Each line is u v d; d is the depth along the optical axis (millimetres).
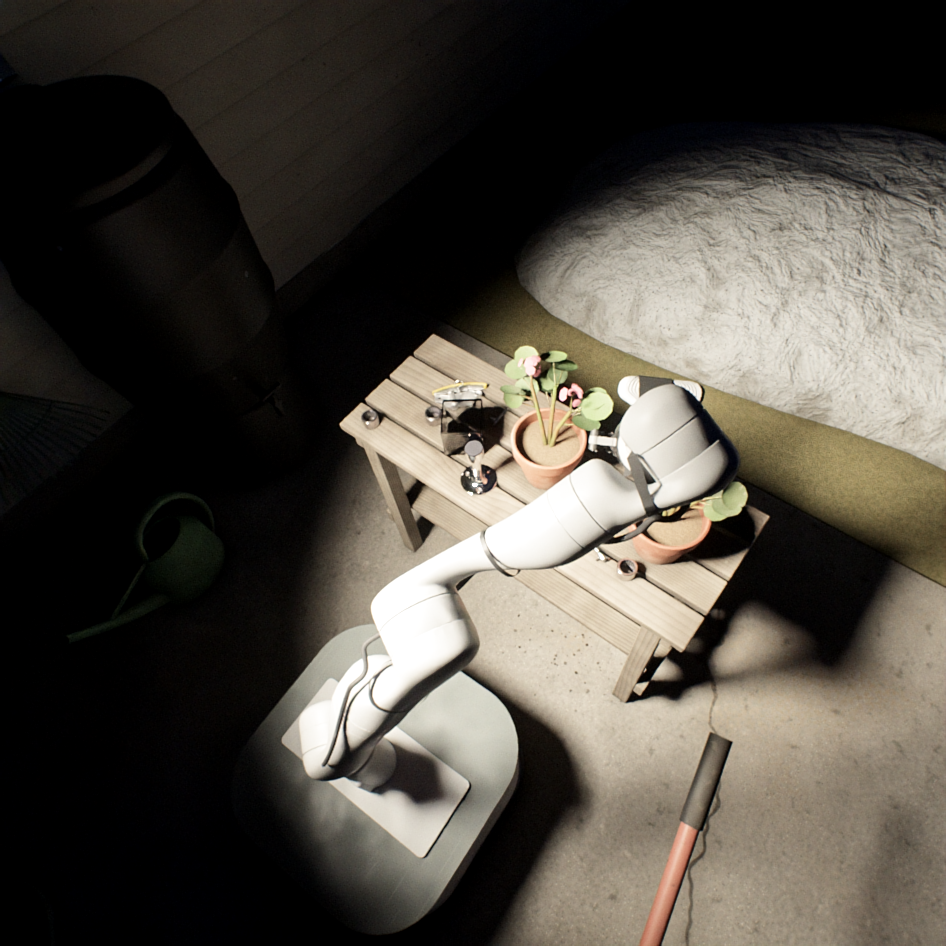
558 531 585
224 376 1538
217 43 1627
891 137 2205
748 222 1932
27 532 1909
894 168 2058
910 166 2056
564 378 1093
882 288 1825
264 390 1648
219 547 1806
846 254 1857
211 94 1683
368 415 1327
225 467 1859
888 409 1806
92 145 1171
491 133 2654
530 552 602
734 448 551
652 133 2419
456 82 2364
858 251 1855
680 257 1972
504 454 1265
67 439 1775
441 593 661
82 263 1209
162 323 1347
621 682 1437
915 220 1871
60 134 1191
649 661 1300
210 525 1811
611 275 2058
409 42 2103
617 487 571
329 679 1326
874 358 1807
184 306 1346
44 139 1187
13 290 1550
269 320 1582
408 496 1643
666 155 2220
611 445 795
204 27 1587
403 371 1393
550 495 600
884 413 1813
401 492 1542
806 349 1856
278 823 1208
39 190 1128
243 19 1649
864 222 1870
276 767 1258
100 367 1457
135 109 1228
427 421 1306
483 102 2533
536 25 2547
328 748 881
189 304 1350
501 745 1244
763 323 1885
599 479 573
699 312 1942
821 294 1849
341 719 792
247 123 1803
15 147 1183
